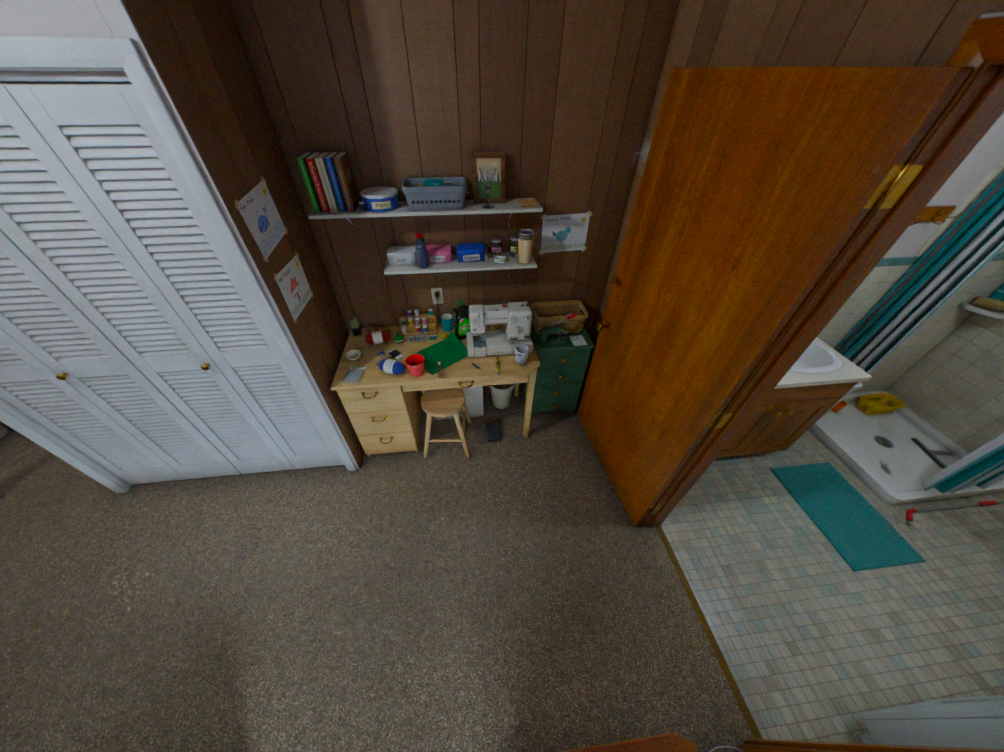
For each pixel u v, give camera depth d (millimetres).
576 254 2077
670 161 1316
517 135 1622
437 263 1897
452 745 1362
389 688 1486
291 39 1321
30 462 2323
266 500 2127
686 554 1904
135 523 2017
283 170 1553
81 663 1543
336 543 1937
